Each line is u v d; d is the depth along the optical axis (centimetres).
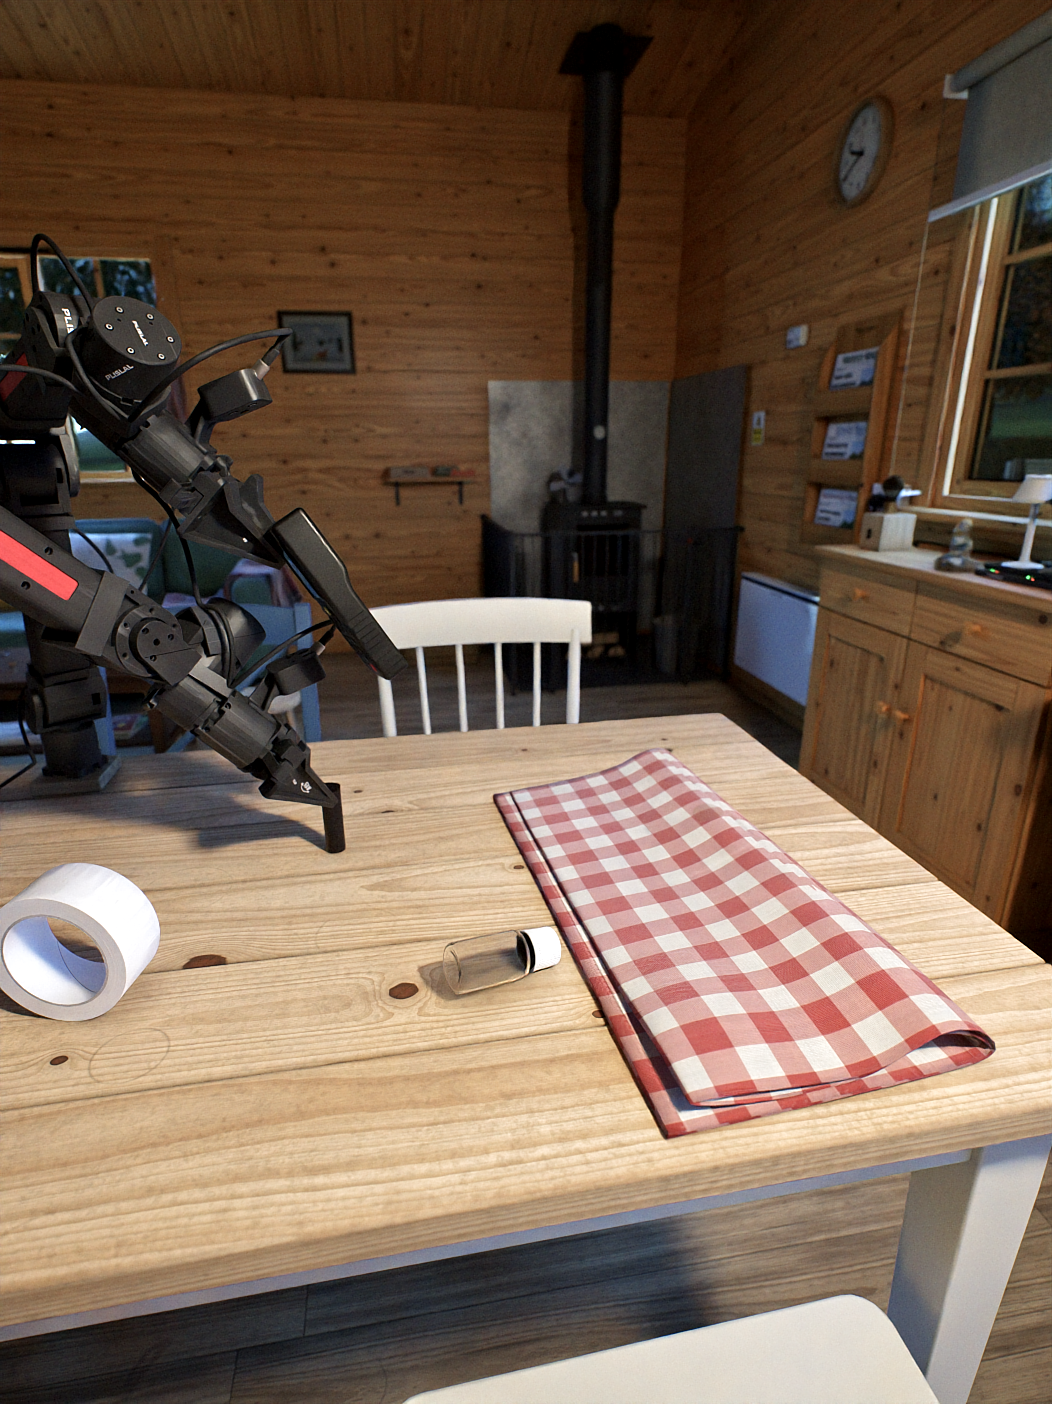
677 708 348.6
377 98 366.4
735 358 357.0
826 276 281.6
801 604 295.6
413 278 394.5
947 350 221.8
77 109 349.7
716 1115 47.4
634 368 427.1
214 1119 48.1
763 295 327.8
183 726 68.9
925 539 238.6
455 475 413.1
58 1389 98.0
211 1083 50.9
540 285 405.6
